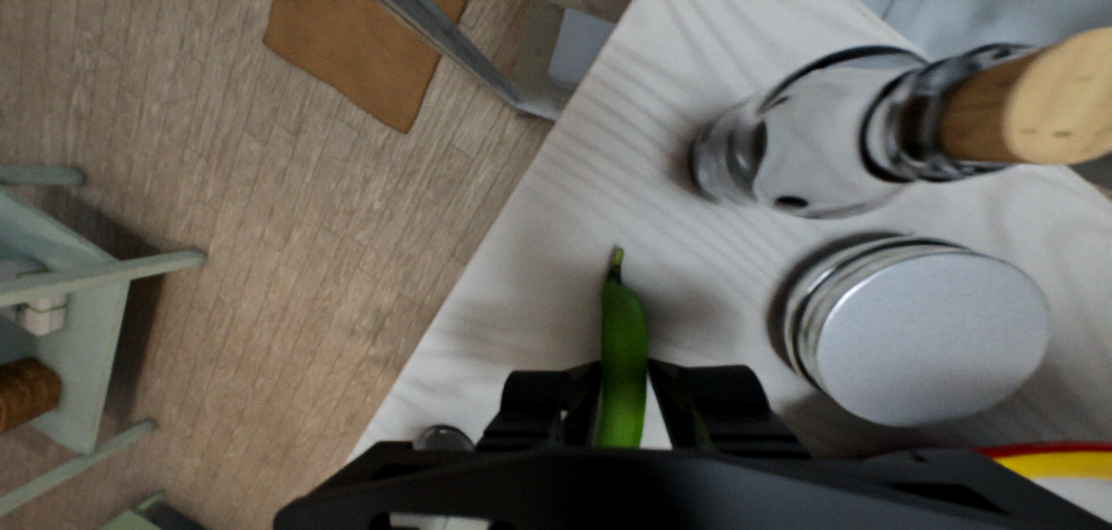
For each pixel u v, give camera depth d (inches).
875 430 6.13
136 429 62.74
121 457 69.90
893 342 4.49
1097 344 5.20
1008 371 4.39
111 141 48.39
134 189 50.21
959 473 2.16
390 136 42.45
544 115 34.09
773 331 5.87
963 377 4.49
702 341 6.10
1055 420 5.63
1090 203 4.70
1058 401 5.53
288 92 42.67
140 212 51.27
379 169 43.91
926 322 4.36
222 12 40.96
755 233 5.44
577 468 1.99
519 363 6.79
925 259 4.15
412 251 46.67
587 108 5.26
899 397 4.70
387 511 2.25
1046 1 6.26
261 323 54.22
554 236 5.93
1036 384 5.50
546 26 31.42
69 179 49.48
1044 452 3.93
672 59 4.91
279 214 47.95
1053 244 4.91
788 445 2.59
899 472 2.22
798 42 4.64
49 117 48.69
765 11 4.60
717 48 4.79
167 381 61.28
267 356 56.09
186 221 50.56
